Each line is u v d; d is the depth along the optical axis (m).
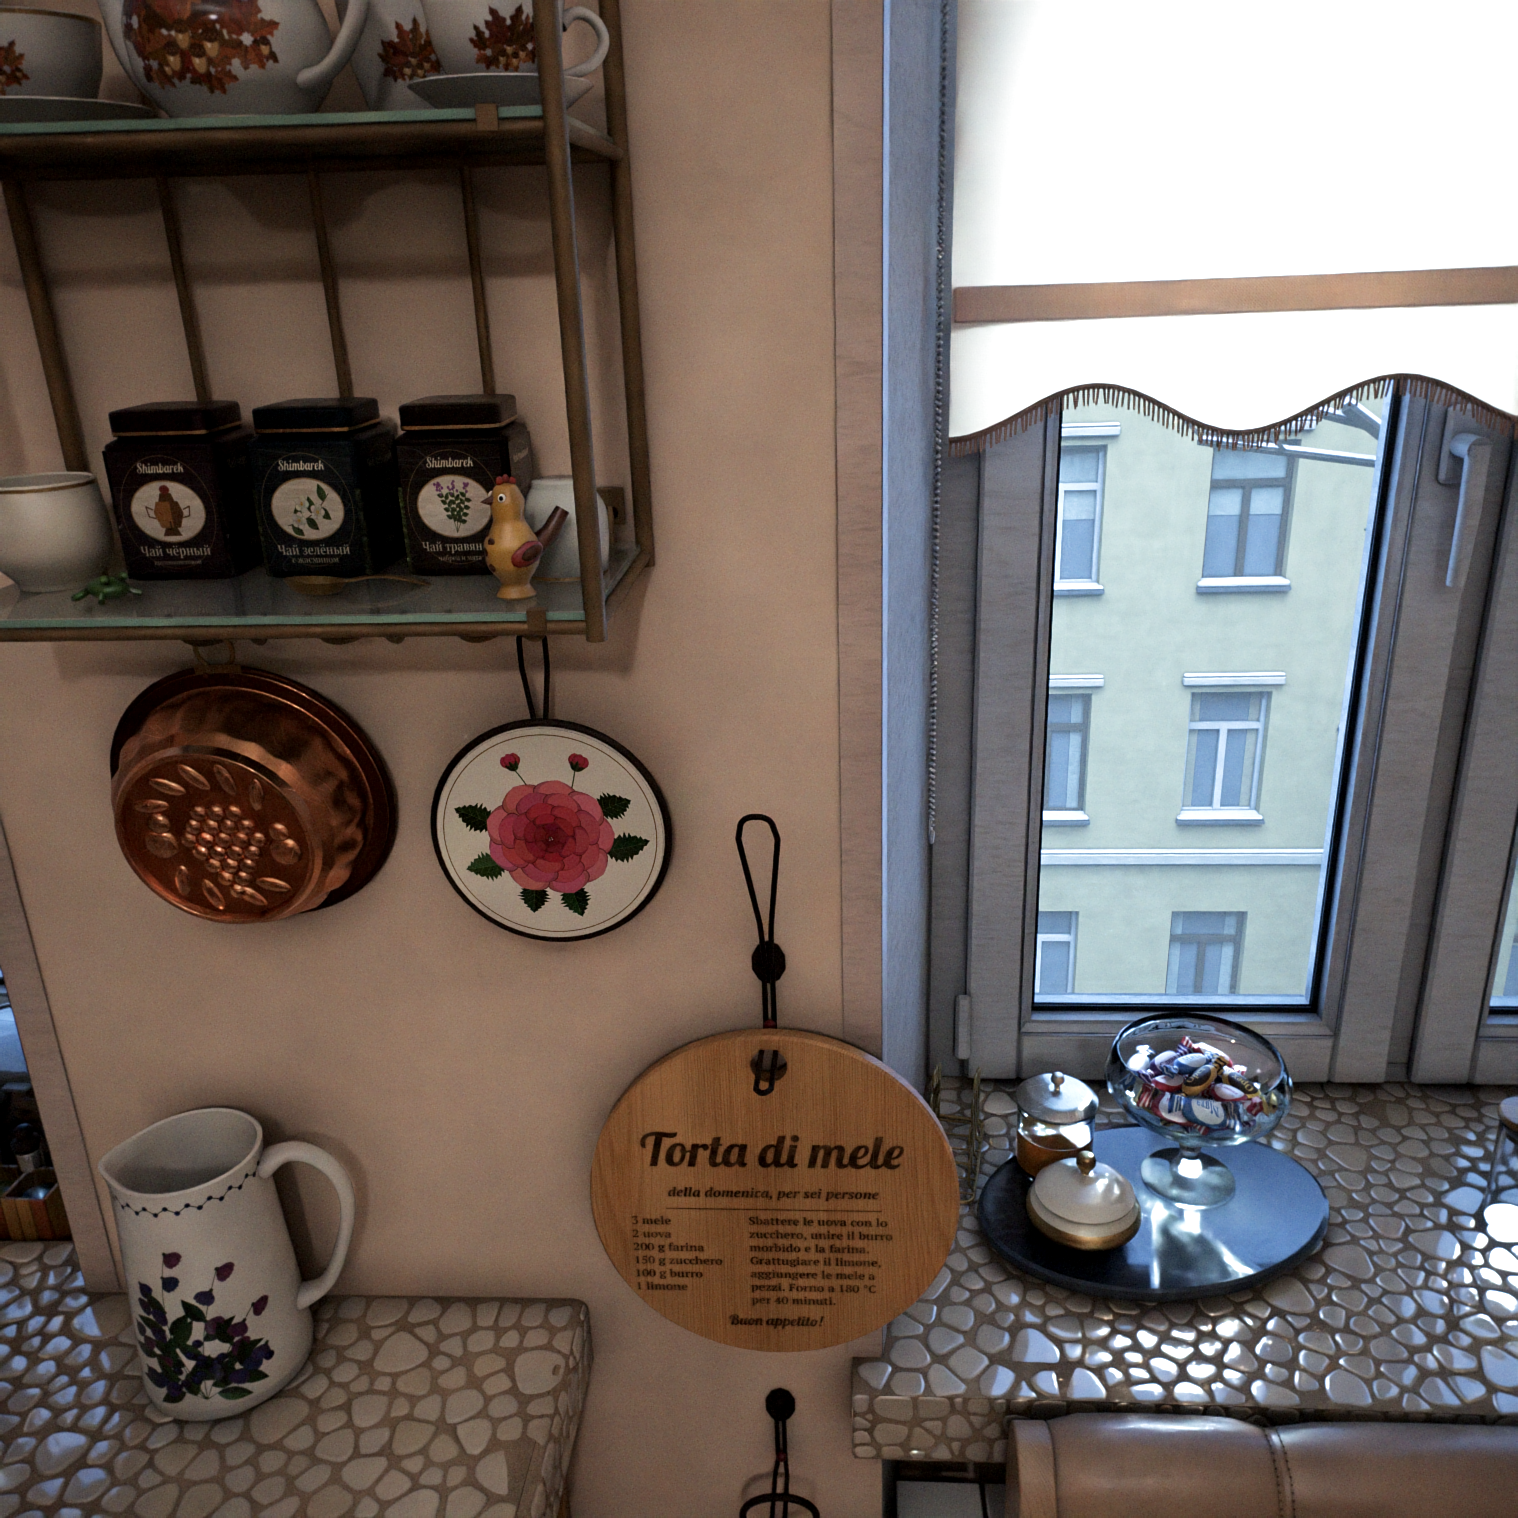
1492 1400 1.036
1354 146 1.028
